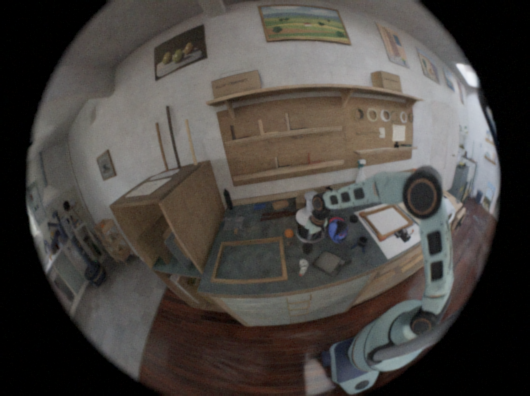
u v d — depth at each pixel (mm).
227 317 974
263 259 692
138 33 461
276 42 774
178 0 328
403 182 227
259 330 836
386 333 176
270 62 846
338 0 448
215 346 662
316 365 410
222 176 1189
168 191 574
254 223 983
